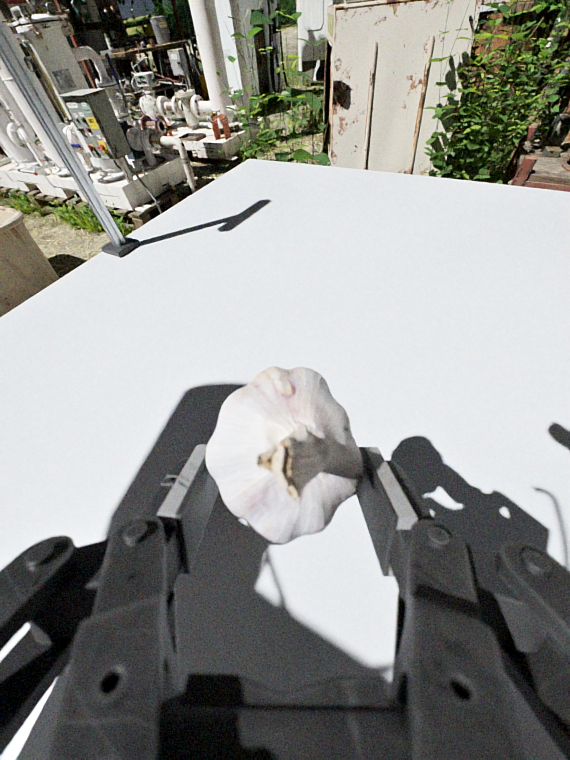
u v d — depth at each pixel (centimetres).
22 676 5.4
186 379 37.3
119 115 212.8
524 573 5.6
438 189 65.4
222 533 26.0
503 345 36.4
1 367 41.6
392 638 20.8
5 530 27.6
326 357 37.6
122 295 50.1
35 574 5.5
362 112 118.0
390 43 105.0
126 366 39.6
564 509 24.8
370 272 48.1
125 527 6.6
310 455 6.3
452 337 37.9
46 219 250.9
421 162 126.9
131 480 29.7
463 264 47.4
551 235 50.5
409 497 8.3
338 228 58.0
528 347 35.9
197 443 31.7
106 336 43.8
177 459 30.7
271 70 433.1
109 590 5.2
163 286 50.7
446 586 5.3
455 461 28.1
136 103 331.8
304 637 21.2
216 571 24.2
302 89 526.5
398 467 9.8
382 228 56.6
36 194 259.0
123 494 28.9
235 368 37.8
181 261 55.3
